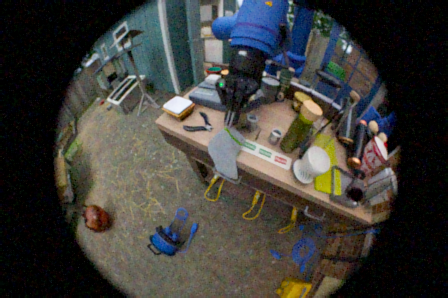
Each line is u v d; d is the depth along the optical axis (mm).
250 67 179
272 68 753
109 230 817
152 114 1774
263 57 169
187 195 1152
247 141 429
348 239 553
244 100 250
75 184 984
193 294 604
